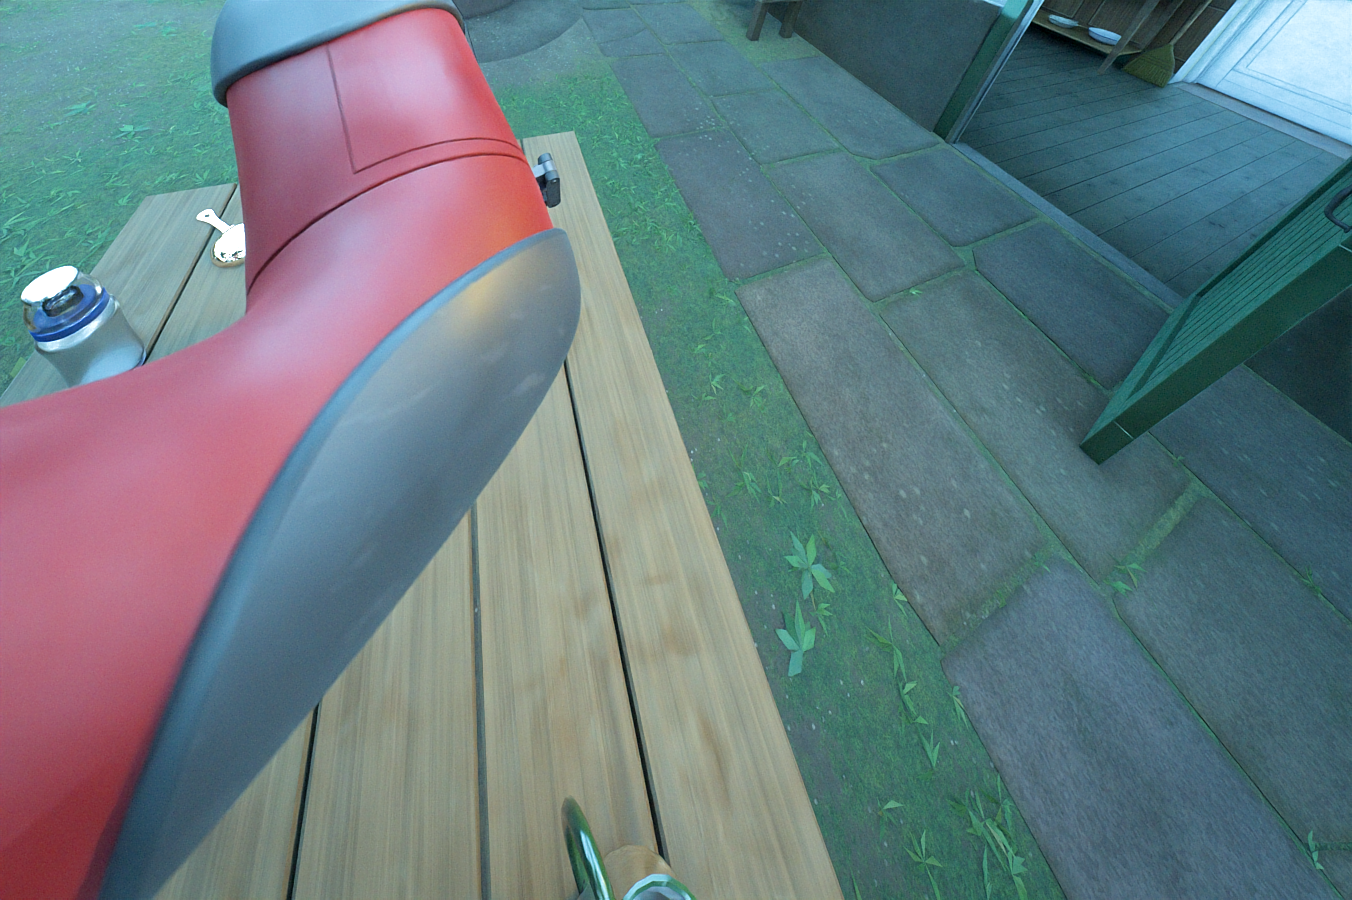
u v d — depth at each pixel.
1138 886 0.696
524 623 0.423
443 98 0.142
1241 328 0.948
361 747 0.359
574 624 0.427
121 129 1.741
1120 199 2.183
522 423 0.105
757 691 0.407
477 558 0.456
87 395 0.069
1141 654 0.907
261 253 0.110
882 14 2.743
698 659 0.418
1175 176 2.420
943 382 1.318
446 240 0.106
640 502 0.508
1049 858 0.707
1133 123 2.886
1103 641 0.914
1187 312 1.465
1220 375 0.979
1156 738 0.819
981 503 1.082
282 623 0.060
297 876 0.315
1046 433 1.237
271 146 0.126
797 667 0.836
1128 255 1.864
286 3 0.151
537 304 0.111
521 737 0.372
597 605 0.439
